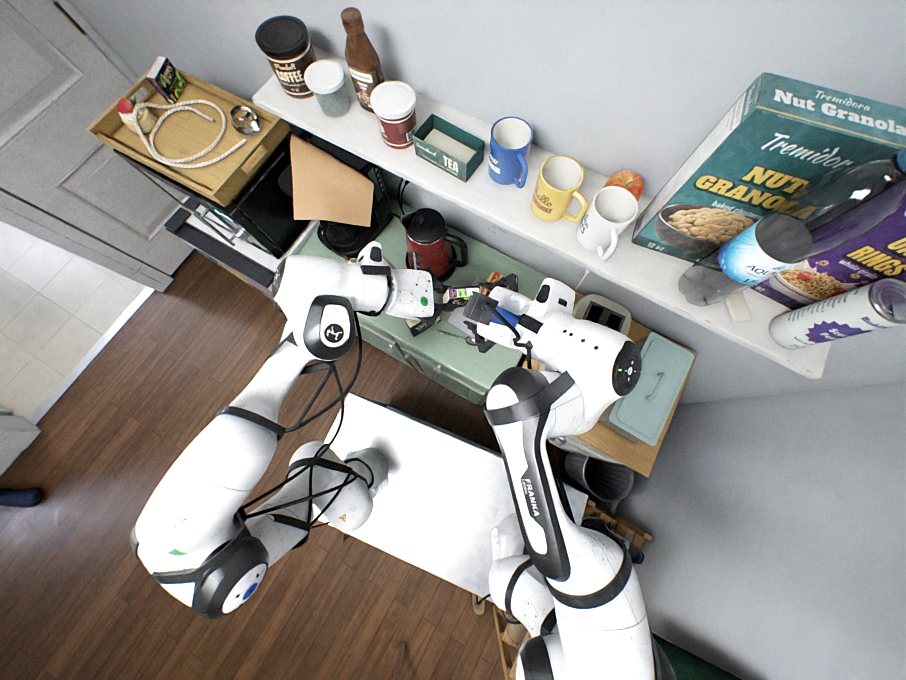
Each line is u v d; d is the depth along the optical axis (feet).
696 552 3.460
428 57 2.219
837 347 2.569
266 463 1.607
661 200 1.874
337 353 1.783
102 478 5.842
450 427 6.077
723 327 2.018
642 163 2.094
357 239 3.671
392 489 3.710
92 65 4.481
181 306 6.689
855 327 1.610
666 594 3.537
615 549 1.315
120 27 3.935
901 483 2.241
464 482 3.730
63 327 6.570
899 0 1.132
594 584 1.219
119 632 5.248
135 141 3.067
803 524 2.665
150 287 6.589
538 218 2.203
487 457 3.800
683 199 1.721
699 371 3.953
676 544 3.759
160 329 6.562
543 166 1.965
